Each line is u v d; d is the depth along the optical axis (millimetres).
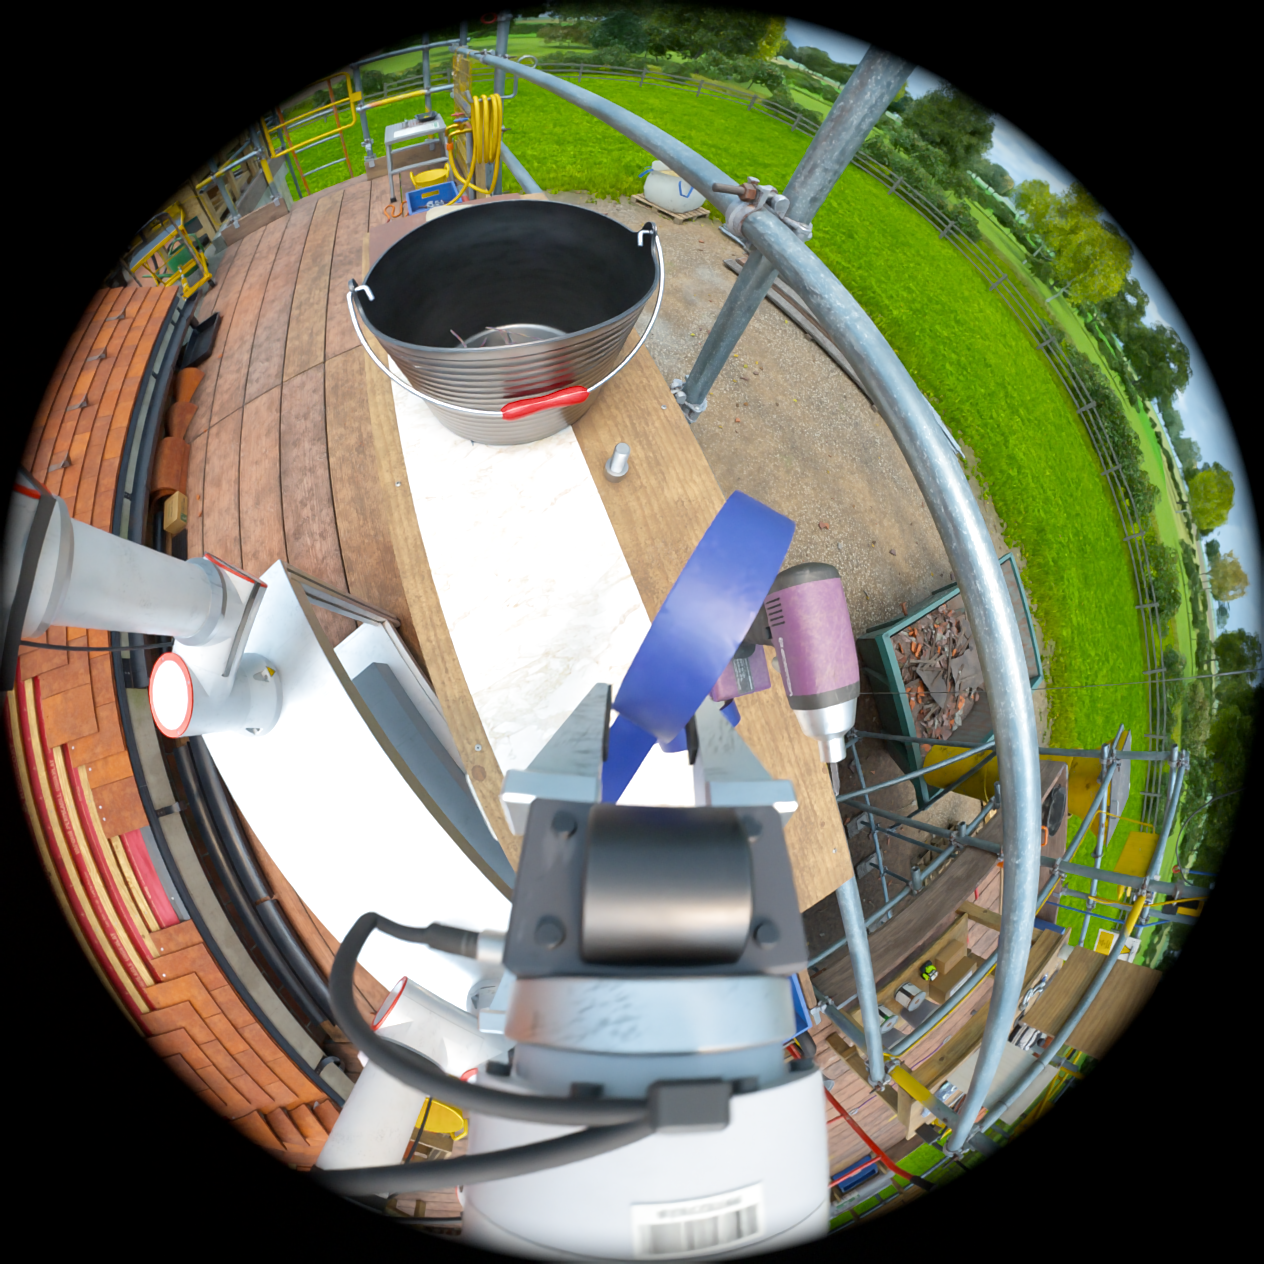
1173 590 6015
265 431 1146
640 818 81
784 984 64
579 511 520
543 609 496
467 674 470
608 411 548
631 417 553
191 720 323
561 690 489
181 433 1013
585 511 521
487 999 487
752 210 287
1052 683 5376
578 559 512
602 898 66
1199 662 19532
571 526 515
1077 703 5586
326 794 530
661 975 64
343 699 558
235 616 377
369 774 552
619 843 74
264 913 897
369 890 520
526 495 509
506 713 473
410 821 555
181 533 1014
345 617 1162
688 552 541
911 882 1556
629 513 533
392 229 506
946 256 7924
